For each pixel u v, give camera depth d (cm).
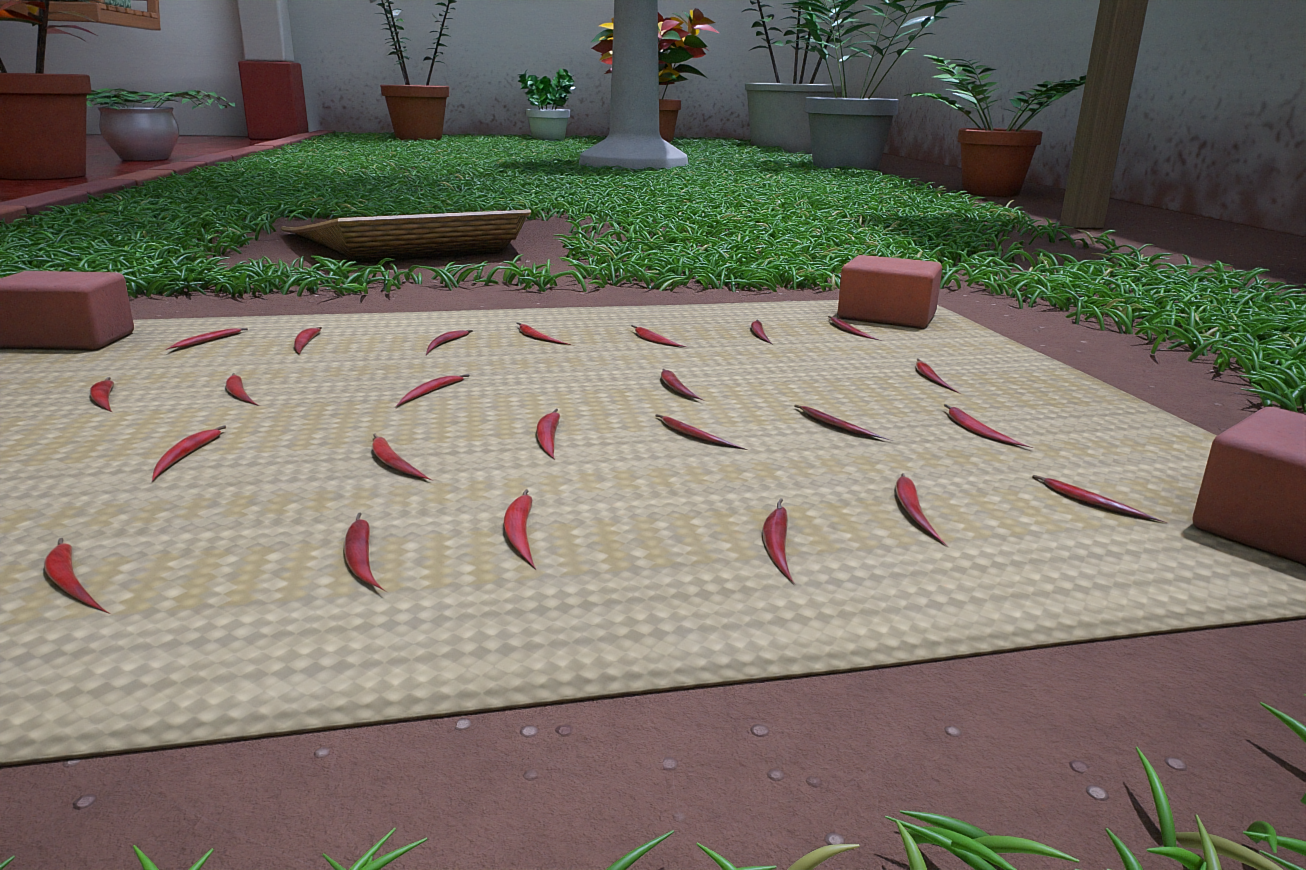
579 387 76.3
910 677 40.1
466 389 75.2
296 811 32.1
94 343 83.0
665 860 30.4
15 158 212.0
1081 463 62.8
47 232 135.6
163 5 364.9
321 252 134.3
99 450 61.5
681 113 407.3
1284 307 105.8
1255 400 77.7
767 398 74.6
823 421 68.7
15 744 34.5
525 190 197.0
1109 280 114.5
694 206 172.4
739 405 72.8
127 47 368.6
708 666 40.0
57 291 81.1
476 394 74.1
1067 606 45.3
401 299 106.8
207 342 86.8
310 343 87.2
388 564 47.9
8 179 215.7
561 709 37.6
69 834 30.9
